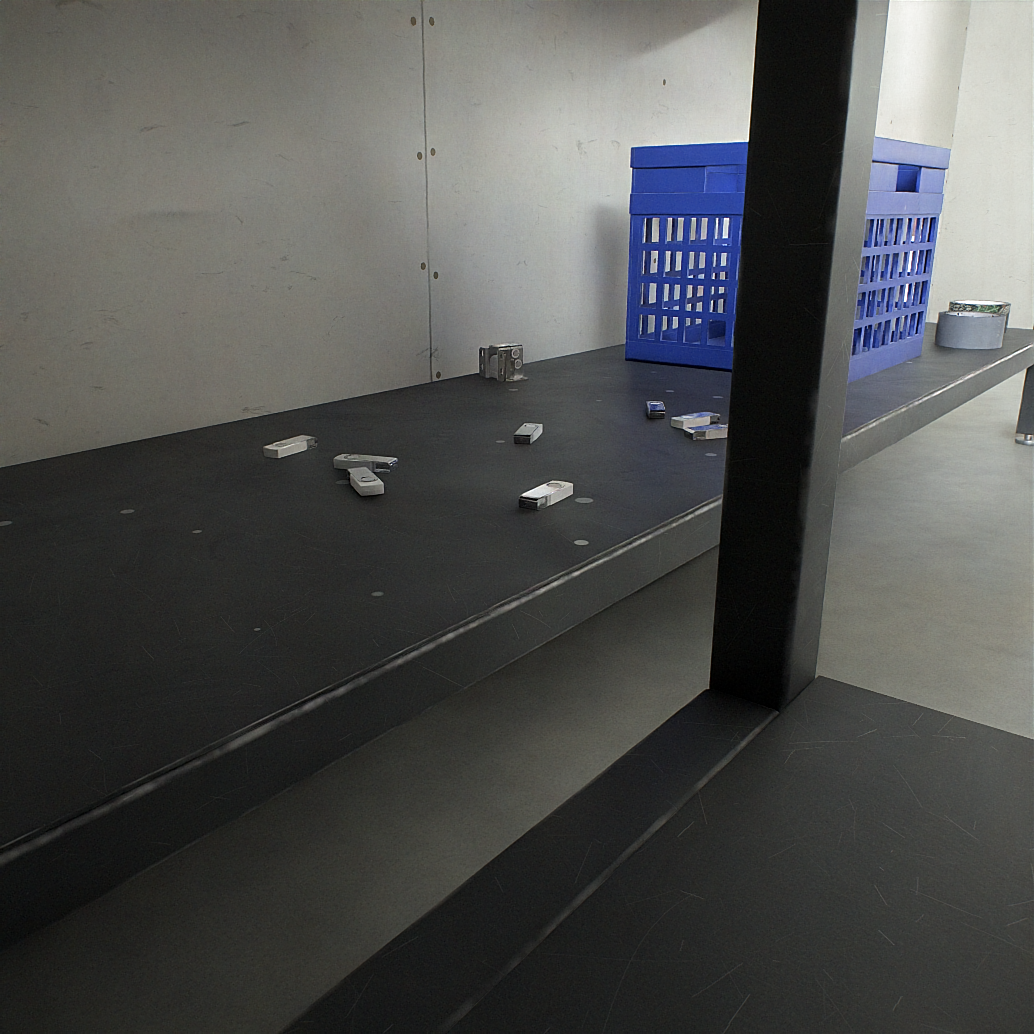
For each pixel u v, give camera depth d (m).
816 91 0.365
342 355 1.185
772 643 0.435
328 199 1.122
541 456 0.875
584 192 1.515
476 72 1.274
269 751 0.429
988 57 2.859
